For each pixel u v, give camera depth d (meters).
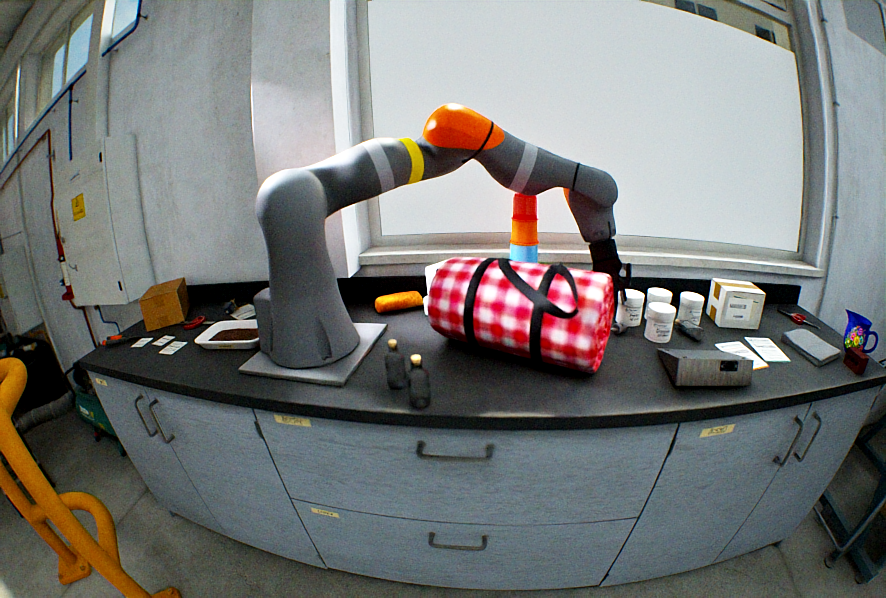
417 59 1.055
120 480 1.387
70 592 0.625
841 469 0.930
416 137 1.169
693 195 1.066
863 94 0.509
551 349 0.688
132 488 1.358
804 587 0.549
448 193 1.229
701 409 0.567
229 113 1.074
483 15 0.955
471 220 1.254
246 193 1.189
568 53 0.965
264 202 0.684
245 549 1.174
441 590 1.056
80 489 1.219
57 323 1.828
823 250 0.864
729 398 0.569
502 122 1.106
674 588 0.855
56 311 1.773
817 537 0.704
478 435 0.687
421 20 0.991
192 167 1.175
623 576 0.854
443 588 1.064
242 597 0.948
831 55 0.505
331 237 1.081
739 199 1.021
